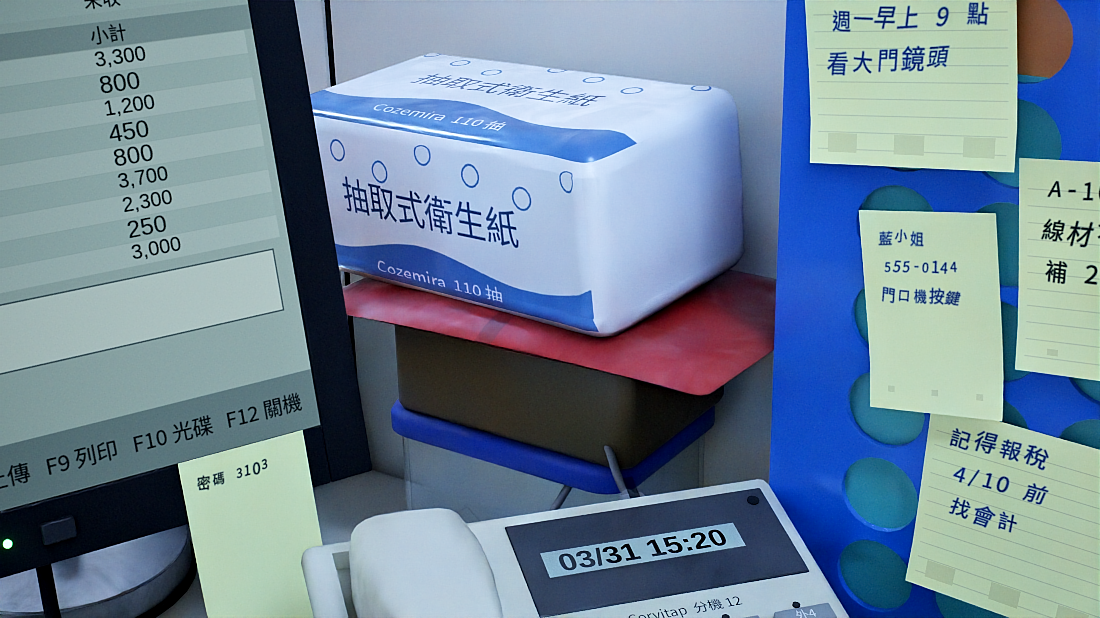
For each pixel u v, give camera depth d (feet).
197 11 1.881
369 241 2.201
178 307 1.901
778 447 2.024
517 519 1.941
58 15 1.797
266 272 1.956
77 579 2.407
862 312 1.907
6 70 1.773
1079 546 1.825
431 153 2.050
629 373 1.918
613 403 2.065
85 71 1.819
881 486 1.971
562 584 1.848
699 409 2.240
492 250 2.034
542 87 2.158
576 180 1.893
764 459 2.404
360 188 2.168
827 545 2.030
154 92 1.863
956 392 1.841
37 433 1.826
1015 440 1.828
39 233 1.808
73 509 1.851
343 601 1.805
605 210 1.907
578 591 1.840
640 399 2.080
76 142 1.820
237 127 1.920
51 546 1.841
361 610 1.739
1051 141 1.706
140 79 1.853
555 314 2.008
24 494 1.825
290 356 1.983
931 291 1.826
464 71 2.283
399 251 2.163
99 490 1.865
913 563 1.954
